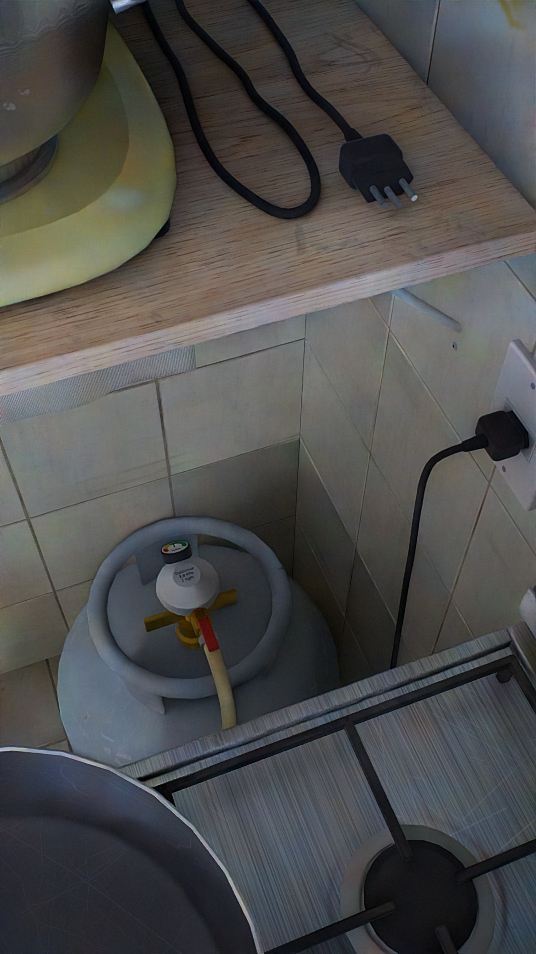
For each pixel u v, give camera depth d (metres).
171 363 1.064
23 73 0.417
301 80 0.628
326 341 1.111
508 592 0.835
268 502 1.454
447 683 0.604
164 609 1.136
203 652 1.099
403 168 0.550
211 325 0.510
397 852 0.557
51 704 1.536
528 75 0.587
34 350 0.491
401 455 0.987
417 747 0.612
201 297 0.515
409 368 0.900
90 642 1.130
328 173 0.579
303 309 0.527
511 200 0.563
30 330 0.500
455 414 0.832
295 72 0.636
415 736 0.616
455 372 0.807
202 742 0.609
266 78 0.641
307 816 0.586
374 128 0.607
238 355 1.168
